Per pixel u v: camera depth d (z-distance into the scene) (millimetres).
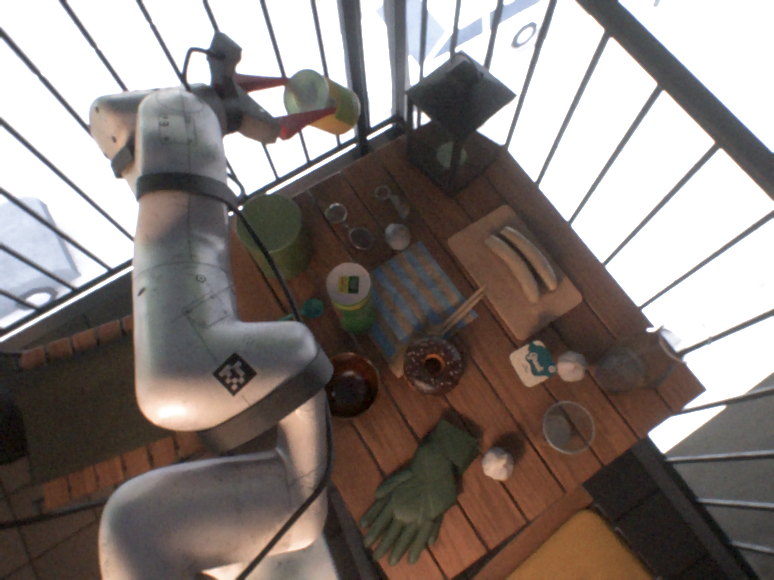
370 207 1046
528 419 914
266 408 417
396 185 1078
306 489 440
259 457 456
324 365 449
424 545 836
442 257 1011
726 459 1194
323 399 450
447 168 957
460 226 1031
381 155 1084
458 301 982
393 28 1473
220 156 502
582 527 1082
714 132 748
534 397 926
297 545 446
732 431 2745
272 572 840
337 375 927
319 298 987
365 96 1654
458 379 903
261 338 428
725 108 754
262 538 425
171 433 1166
